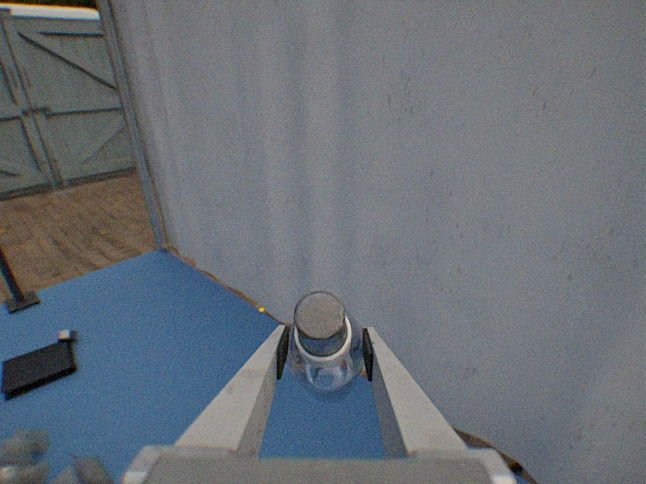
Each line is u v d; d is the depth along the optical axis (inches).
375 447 20.94
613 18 11.23
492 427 20.52
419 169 17.72
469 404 20.71
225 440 3.79
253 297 34.05
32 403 23.42
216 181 30.83
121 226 123.56
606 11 11.27
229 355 27.58
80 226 123.52
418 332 21.14
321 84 19.92
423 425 4.19
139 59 32.44
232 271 34.85
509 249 15.99
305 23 18.98
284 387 24.86
